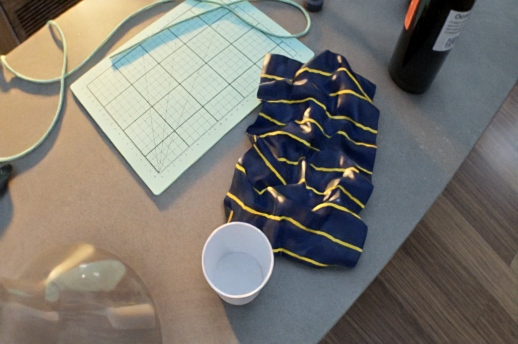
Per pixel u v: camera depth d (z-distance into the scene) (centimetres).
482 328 128.6
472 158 159.5
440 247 142.2
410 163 51.0
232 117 52.7
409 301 133.4
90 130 51.6
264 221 44.4
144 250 45.0
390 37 60.8
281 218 43.7
